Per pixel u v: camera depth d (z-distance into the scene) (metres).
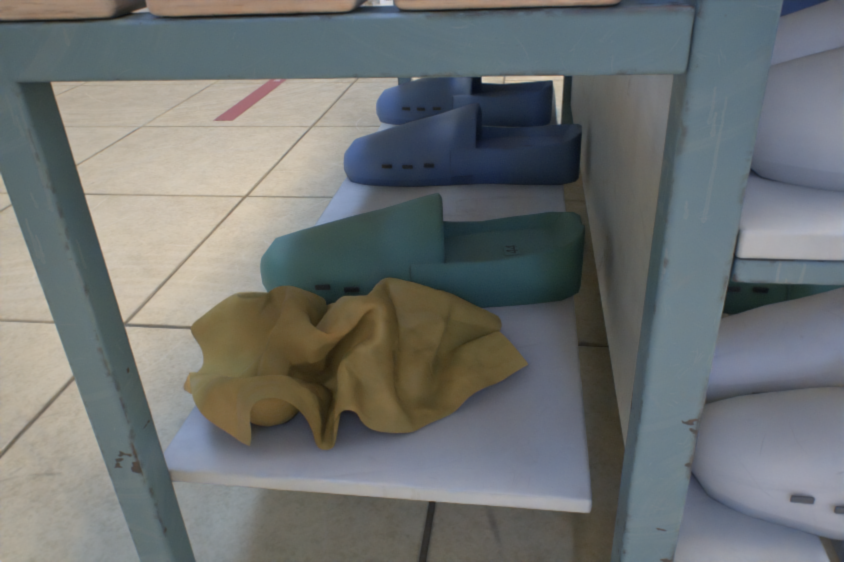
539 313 0.594
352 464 0.445
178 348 0.810
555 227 0.643
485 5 0.263
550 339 0.559
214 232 1.093
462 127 0.840
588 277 0.914
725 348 0.507
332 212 0.806
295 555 0.546
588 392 0.706
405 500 0.591
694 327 0.316
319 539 0.558
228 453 0.459
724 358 0.503
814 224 0.294
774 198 0.320
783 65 0.344
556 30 0.262
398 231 0.587
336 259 0.592
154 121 1.680
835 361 0.486
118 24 0.285
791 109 0.323
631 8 0.256
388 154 0.854
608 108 0.658
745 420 0.439
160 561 0.457
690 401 0.336
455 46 0.270
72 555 0.555
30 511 0.598
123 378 0.393
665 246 0.300
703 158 0.278
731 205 0.286
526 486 0.422
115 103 1.854
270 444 0.465
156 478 0.432
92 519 0.587
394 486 0.429
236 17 0.278
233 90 1.924
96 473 0.635
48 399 0.736
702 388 0.332
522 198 0.818
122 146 1.513
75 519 0.588
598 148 0.740
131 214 1.173
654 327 0.320
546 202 0.804
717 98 0.266
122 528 0.577
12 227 1.146
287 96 1.838
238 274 0.965
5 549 0.564
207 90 1.938
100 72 0.296
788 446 0.417
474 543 0.548
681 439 0.348
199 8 0.277
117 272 0.988
